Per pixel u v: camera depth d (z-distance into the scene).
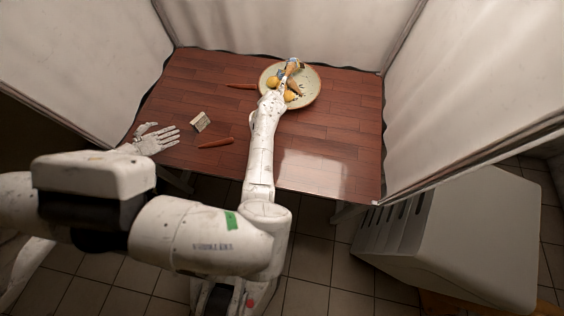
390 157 0.899
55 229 0.312
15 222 0.310
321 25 1.026
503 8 0.463
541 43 0.370
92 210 0.273
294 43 1.122
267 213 0.340
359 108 1.090
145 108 1.107
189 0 1.030
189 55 1.263
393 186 0.859
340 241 1.583
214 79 1.183
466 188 0.850
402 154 0.804
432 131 0.641
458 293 0.887
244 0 0.985
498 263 0.739
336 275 1.492
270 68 1.137
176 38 1.242
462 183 0.859
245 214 0.328
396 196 0.722
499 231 0.782
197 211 0.317
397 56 1.031
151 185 0.323
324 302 1.428
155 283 1.485
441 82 0.643
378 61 1.133
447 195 0.840
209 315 1.028
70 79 0.764
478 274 0.726
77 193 0.271
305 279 1.484
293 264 1.524
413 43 0.893
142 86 1.118
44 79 0.697
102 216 0.272
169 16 1.132
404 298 1.431
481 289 0.725
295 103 1.089
